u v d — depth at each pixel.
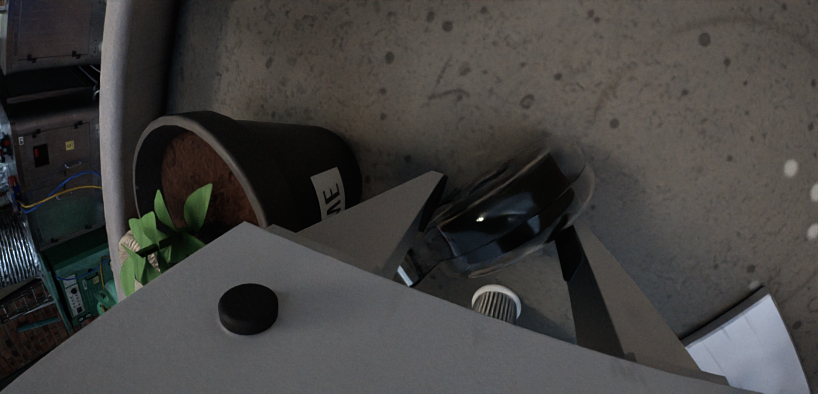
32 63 1.113
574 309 0.088
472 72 0.160
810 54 0.092
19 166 1.236
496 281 0.190
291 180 0.134
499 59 0.153
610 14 0.128
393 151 0.190
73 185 1.615
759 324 0.126
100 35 1.391
